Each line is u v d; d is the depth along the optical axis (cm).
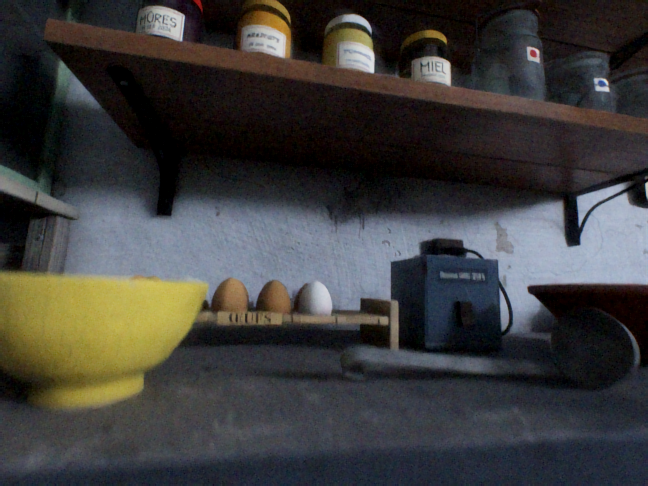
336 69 39.4
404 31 63.8
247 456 14.5
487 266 43.5
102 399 19.5
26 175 50.4
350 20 44.9
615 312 37.7
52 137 55.0
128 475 13.4
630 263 77.7
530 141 51.3
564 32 62.7
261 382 25.2
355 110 44.3
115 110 46.9
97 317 17.1
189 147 58.1
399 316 48.0
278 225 62.7
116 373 19.1
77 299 16.6
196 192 60.8
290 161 62.8
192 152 60.2
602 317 28.9
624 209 79.6
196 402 20.4
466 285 42.5
